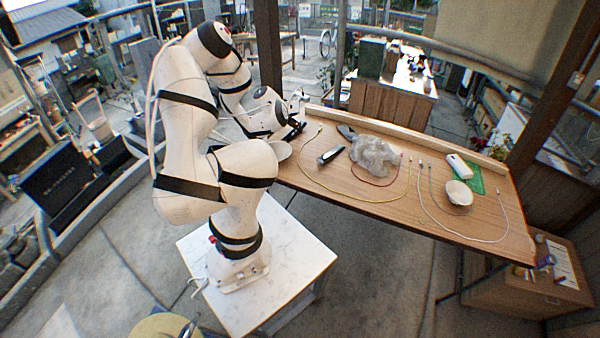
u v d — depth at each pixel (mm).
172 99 315
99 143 1579
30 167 868
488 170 796
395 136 995
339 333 916
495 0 558
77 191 1270
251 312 478
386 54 1343
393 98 1247
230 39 417
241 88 590
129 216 1488
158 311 639
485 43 728
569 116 855
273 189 1713
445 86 3423
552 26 441
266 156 378
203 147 2171
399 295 1039
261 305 494
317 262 587
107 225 1400
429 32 2899
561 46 458
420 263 1173
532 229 744
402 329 882
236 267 499
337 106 1396
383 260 1224
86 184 1349
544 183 704
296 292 521
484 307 793
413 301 995
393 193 733
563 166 584
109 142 1605
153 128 303
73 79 3626
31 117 1605
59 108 3088
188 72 333
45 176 967
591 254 448
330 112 1102
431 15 2676
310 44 6211
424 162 853
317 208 1562
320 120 1117
